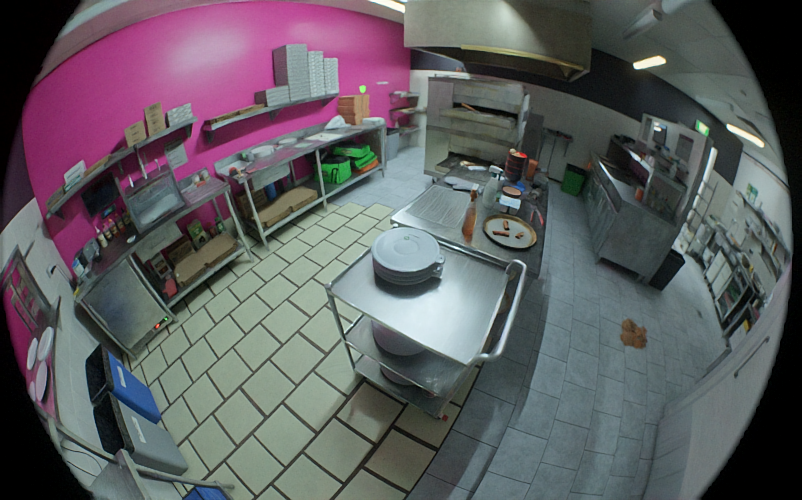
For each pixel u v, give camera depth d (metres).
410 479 0.931
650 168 1.519
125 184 1.251
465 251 1.060
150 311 1.336
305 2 1.933
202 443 0.886
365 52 3.243
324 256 2.424
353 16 2.654
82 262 0.815
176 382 1.183
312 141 2.710
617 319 1.659
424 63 4.191
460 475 0.929
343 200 3.346
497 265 0.999
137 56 0.787
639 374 1.162
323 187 2.882
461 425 1.190
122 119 0.981
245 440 1.006
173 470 0.563
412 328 0.781
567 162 3.754
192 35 1.166
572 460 0.837
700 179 0.994
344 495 0.832
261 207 2.606
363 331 1.180
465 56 3.674
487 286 0.922
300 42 2.271
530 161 1.705
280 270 2.252
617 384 1.171
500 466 0.938
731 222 1.279
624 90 2.327
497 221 1.309
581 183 3.498
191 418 1.003
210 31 1.302
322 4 2.132
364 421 1.226
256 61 1.957
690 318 1.375
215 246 2.064
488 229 1.245
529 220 1.329
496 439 1.086
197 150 1.868
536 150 3.901
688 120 1.608
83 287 0.709
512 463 0.938
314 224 2.882
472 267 1.008
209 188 1.779
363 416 1.252
